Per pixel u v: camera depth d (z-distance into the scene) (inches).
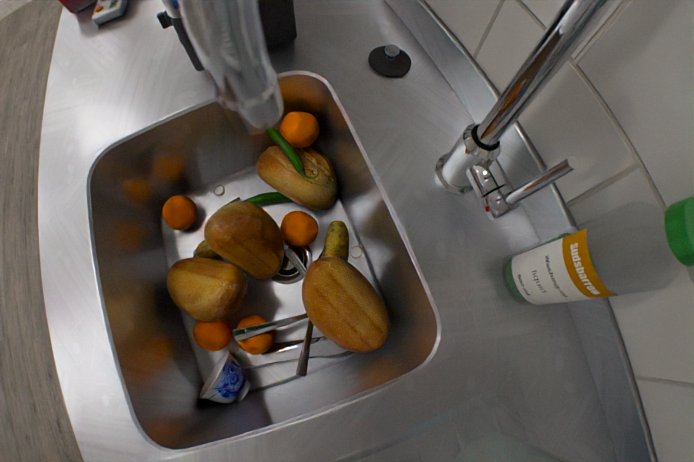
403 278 14.46
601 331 10.05
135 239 16.40
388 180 13.36
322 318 15.42
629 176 7.42
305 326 18.61
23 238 48.04
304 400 12.77
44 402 39.71
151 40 15.92
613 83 6.78
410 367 11.88
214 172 20.14
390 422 10.72
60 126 14.24
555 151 10.25
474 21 11.23
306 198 18.36
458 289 12.14
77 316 11.45
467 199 13.20
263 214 16.09
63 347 11.02
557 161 10.34
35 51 63.63
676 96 5.13
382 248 16.07
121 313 12.77
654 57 5.27
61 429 38.65
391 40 15.75
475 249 12.60
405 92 14.70
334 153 18.61
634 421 8.67
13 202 50.20
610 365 9.78
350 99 14.50
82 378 10.70
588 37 6.86
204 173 19.75
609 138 7.69
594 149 8.44
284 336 18.42
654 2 4.61
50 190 13.12
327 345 18.32
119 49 15.83
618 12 5.60
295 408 12.04
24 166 52.63
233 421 12.67
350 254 19.74
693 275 5.96
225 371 15.36
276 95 4.40
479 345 11.53
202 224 20.23
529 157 11.54
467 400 10.93
